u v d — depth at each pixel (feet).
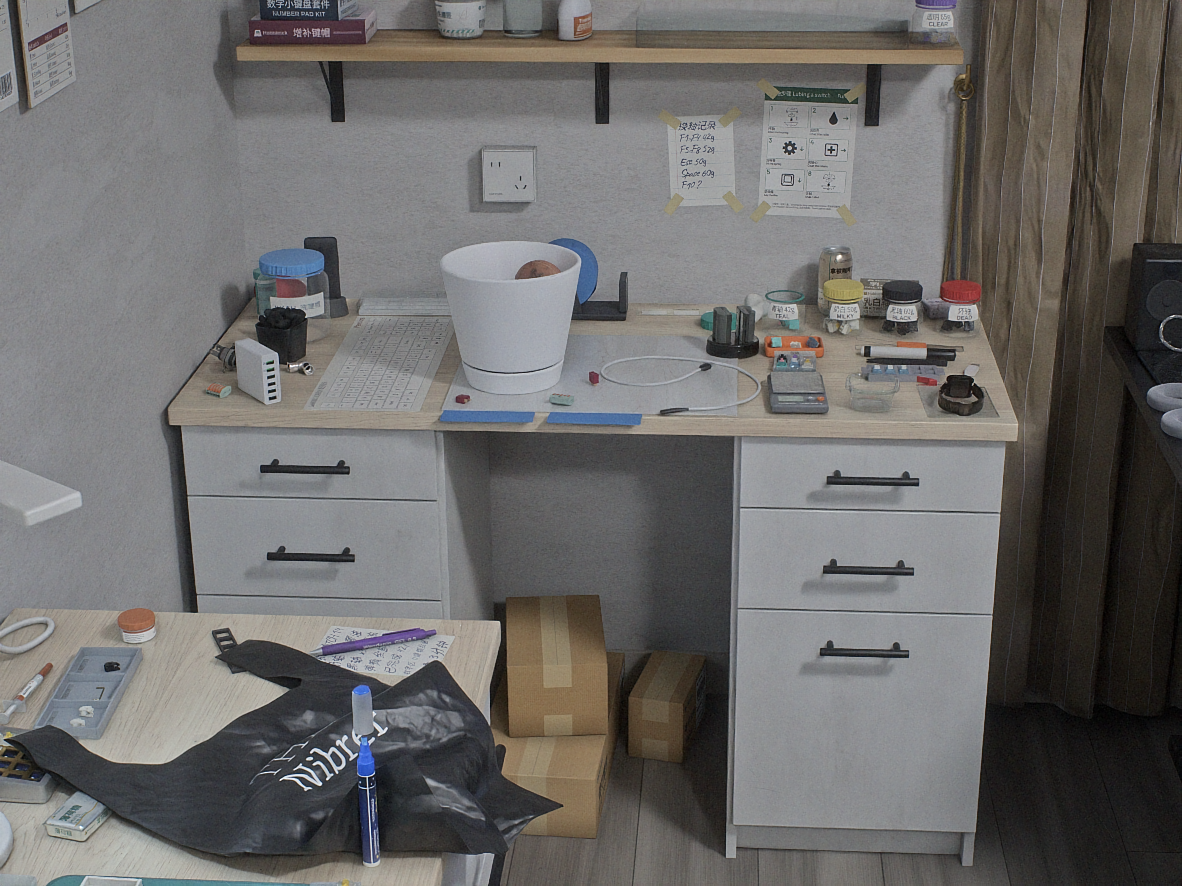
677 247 10.508
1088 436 10.391
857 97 10.135
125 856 5.650
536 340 9.050
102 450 8.301
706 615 11.312
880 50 9.520
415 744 6.149
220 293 10.180
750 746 9.559
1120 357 9.637
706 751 10.848
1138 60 9.612
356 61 10.262
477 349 9.099
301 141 10.444
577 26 9.763
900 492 9.004
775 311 9.905
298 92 10.347
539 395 9.169
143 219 8.817
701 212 10.426
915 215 10.345
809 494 9.042
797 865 9.810
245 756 6.101
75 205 7.896
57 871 5.582
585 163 10.374
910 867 9.783
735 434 8.913
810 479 9.014
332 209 10.572
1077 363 10.342
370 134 10.402
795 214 10.390
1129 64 9.641
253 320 10.288
